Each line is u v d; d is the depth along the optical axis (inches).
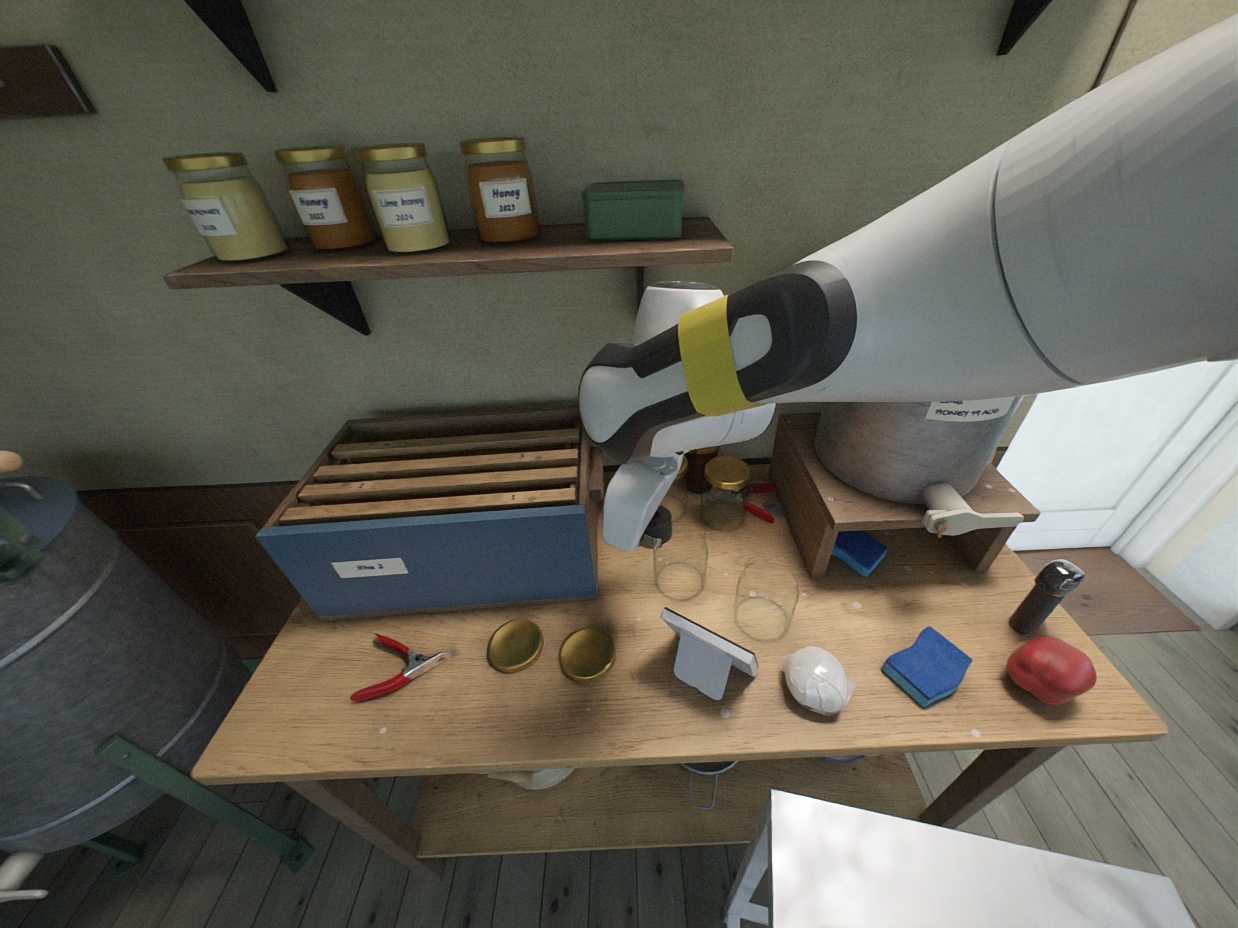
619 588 30.99
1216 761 48.84
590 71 24.65
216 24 21.20
